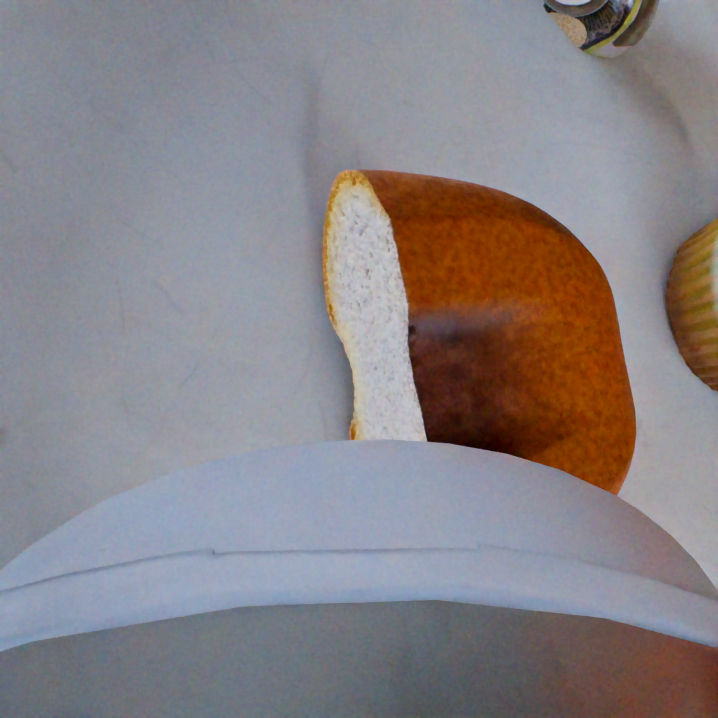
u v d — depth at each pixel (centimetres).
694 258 24.3
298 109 18.3
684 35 26.9
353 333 17.2
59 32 15.4
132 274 15.9
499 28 22.1
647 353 24.8
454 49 21.1
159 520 6.3
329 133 18.7
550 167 22.9
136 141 16.1
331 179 18.7
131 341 15.8
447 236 15.6
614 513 7.8
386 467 7.1
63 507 14.9
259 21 17.9
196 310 16.6
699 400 26.1
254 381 17.3
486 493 7.0
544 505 7.2
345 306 17.2
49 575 5.9
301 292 18.1
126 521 6.4
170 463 16.1
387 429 16.8
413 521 6.3
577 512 7.3
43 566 6.2
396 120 19.9
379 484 6.8
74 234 15.3
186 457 16.3
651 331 24.9
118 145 15.9
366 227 15.8
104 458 15.4
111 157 15.8
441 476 7.1
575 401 17.3
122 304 15.8
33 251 14.9
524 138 22.3
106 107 15.8
